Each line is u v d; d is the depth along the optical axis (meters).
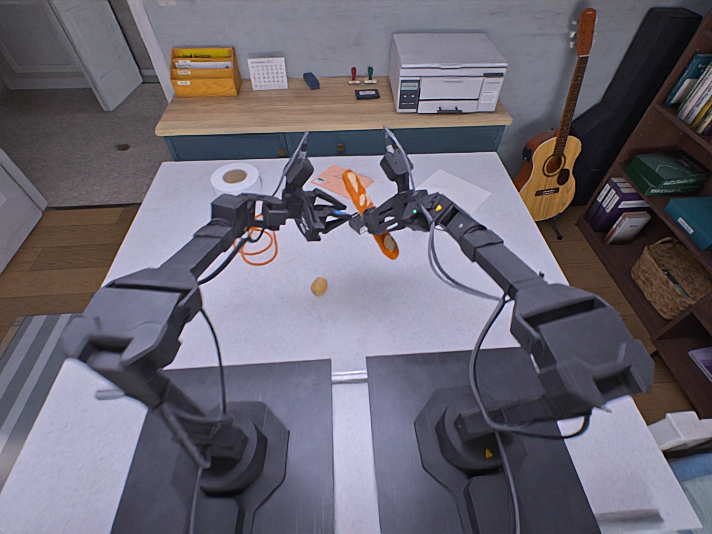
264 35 1.614
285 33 1.615
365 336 0.877
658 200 1.727
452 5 1.588
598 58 1.820
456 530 0.612
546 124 2.082
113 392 0.760
